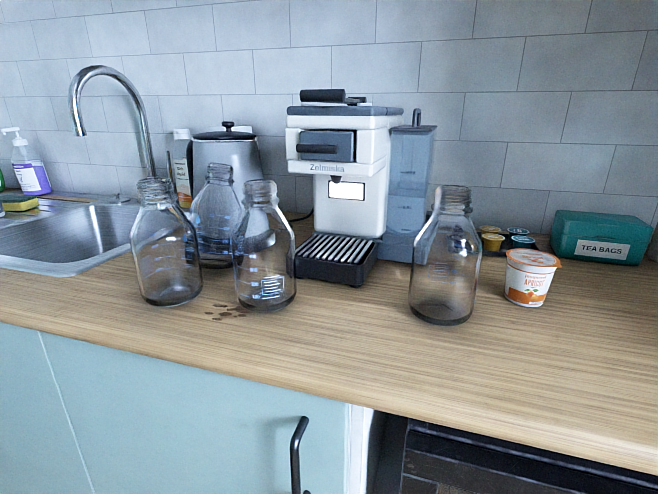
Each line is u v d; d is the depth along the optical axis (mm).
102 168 1114
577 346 420
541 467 400
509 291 515
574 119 716
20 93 1108
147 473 566
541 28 682
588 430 310
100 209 1041
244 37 851
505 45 708
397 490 642
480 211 829
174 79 941
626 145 706
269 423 442
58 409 579
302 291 546
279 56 842
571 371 380
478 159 792
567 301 520
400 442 735
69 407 567
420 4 726
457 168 812
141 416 517
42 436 627
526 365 388
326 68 821
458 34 724
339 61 807
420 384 361
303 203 954
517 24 691
